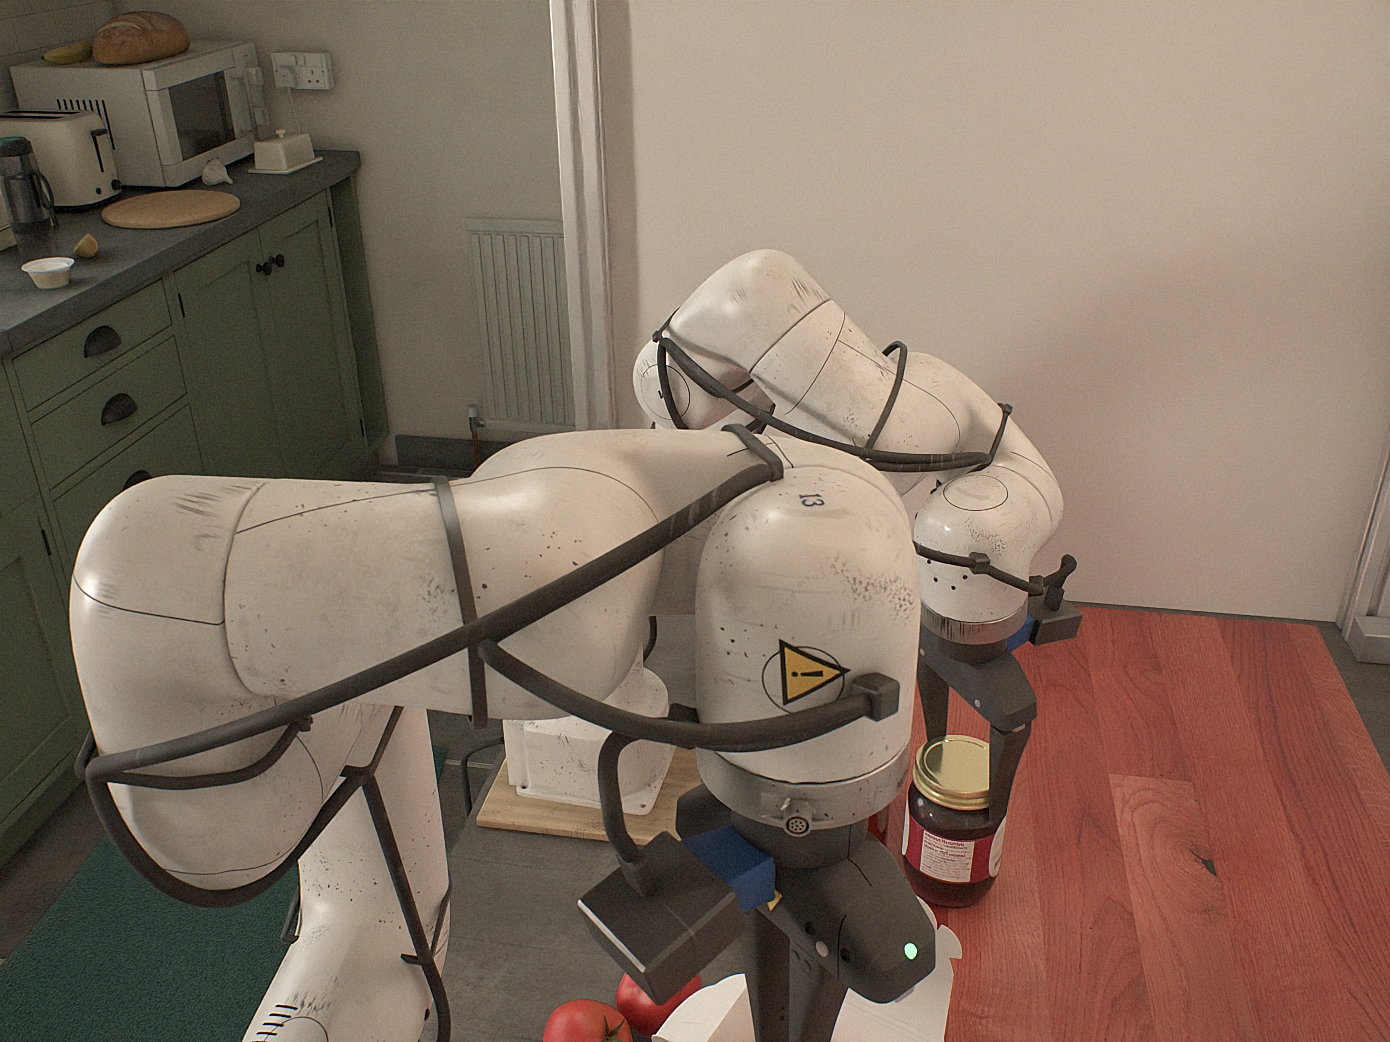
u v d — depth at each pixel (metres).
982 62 1.195
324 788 0.496
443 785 2.411
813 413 0.851
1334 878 1.055
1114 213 1.239
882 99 1.227
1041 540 0.866
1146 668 1.327
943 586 0.856
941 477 0.924
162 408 2.524
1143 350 1.298
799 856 0.448
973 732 1.235
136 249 2.451
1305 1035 0.916
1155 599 1.430
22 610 2.176
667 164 1.294
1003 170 1.238
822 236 1.301
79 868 2.213
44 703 2.251
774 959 0.515
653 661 1.352
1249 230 1.224
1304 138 1.177
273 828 0.464
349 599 0.407
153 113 2.780
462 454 3.610
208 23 3.167
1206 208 1.222
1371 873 1.059
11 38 2.845
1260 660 1.338
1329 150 1.178
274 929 2.086
